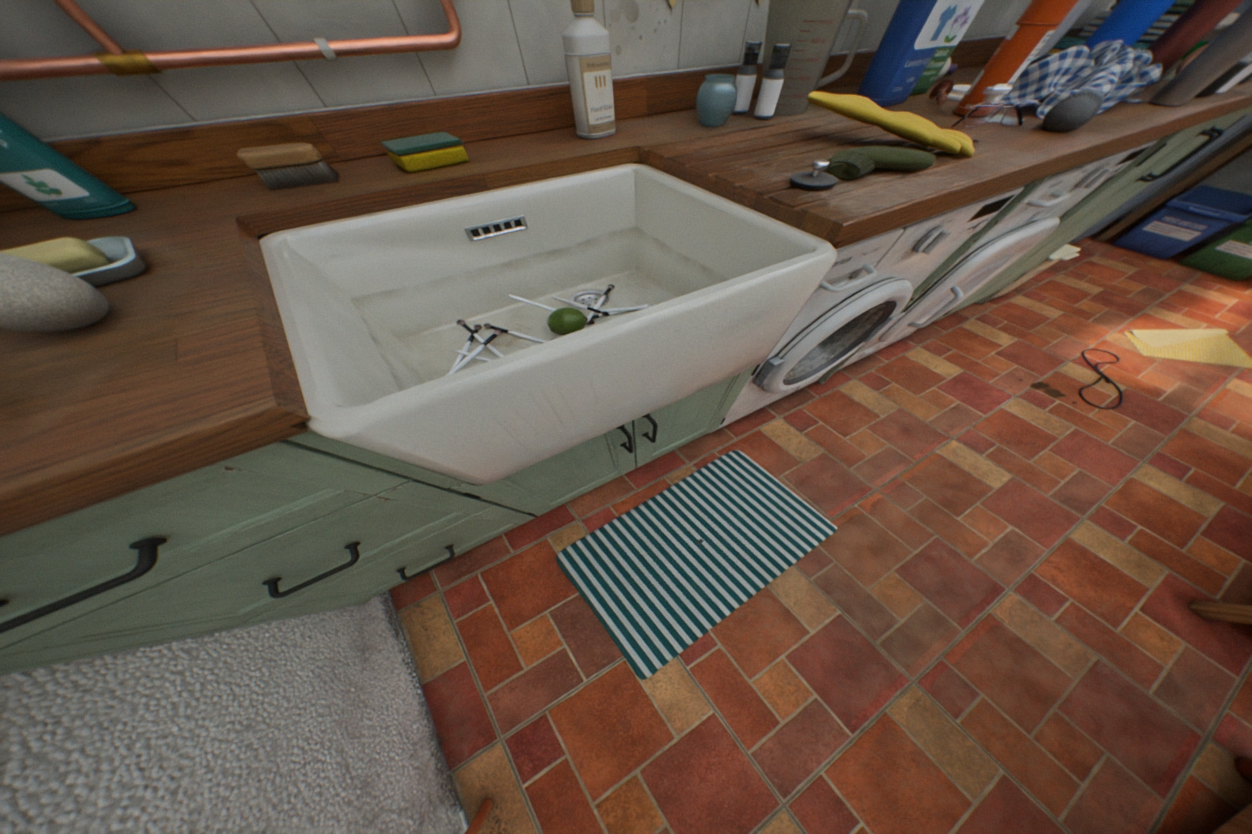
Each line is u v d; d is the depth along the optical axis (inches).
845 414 49.41
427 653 32.32
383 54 16.74
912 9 21.31
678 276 24.52
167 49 13.95
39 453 7.62
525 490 26.54
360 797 21.36
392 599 35.10
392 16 15.92
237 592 17.86
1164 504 41.04
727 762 27.84
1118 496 41.67
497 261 21.88
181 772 16.04
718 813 26.17
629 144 20.75
